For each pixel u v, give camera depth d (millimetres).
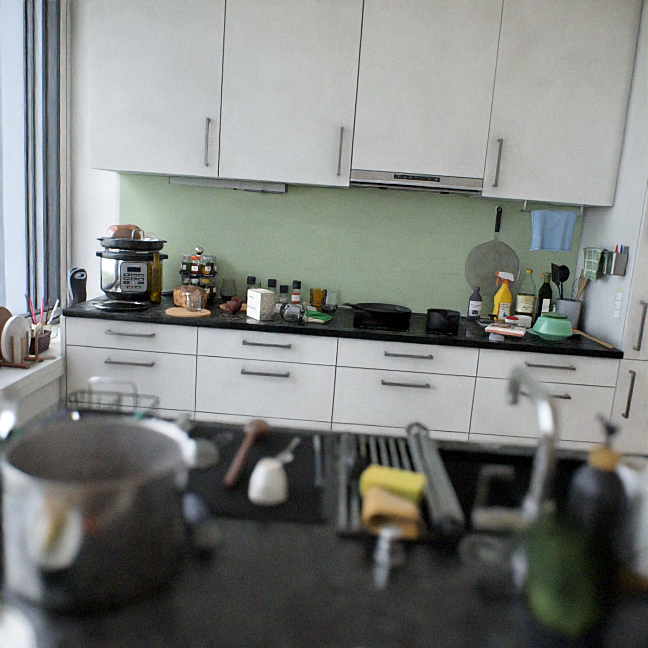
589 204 2730
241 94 2688
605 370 2562
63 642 657
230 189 3091
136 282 2801
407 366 2585
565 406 2597
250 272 3166
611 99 2643
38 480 846
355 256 3134
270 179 2753
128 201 3117
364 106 2683
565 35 2601
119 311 2607
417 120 2687
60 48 3066
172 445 872
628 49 2603
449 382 2593
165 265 3173
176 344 2598
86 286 3415
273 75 2669
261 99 2689
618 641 724
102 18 2645
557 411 846
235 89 2685
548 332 2578
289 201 3093
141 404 2653
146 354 2610
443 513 976
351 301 3178
